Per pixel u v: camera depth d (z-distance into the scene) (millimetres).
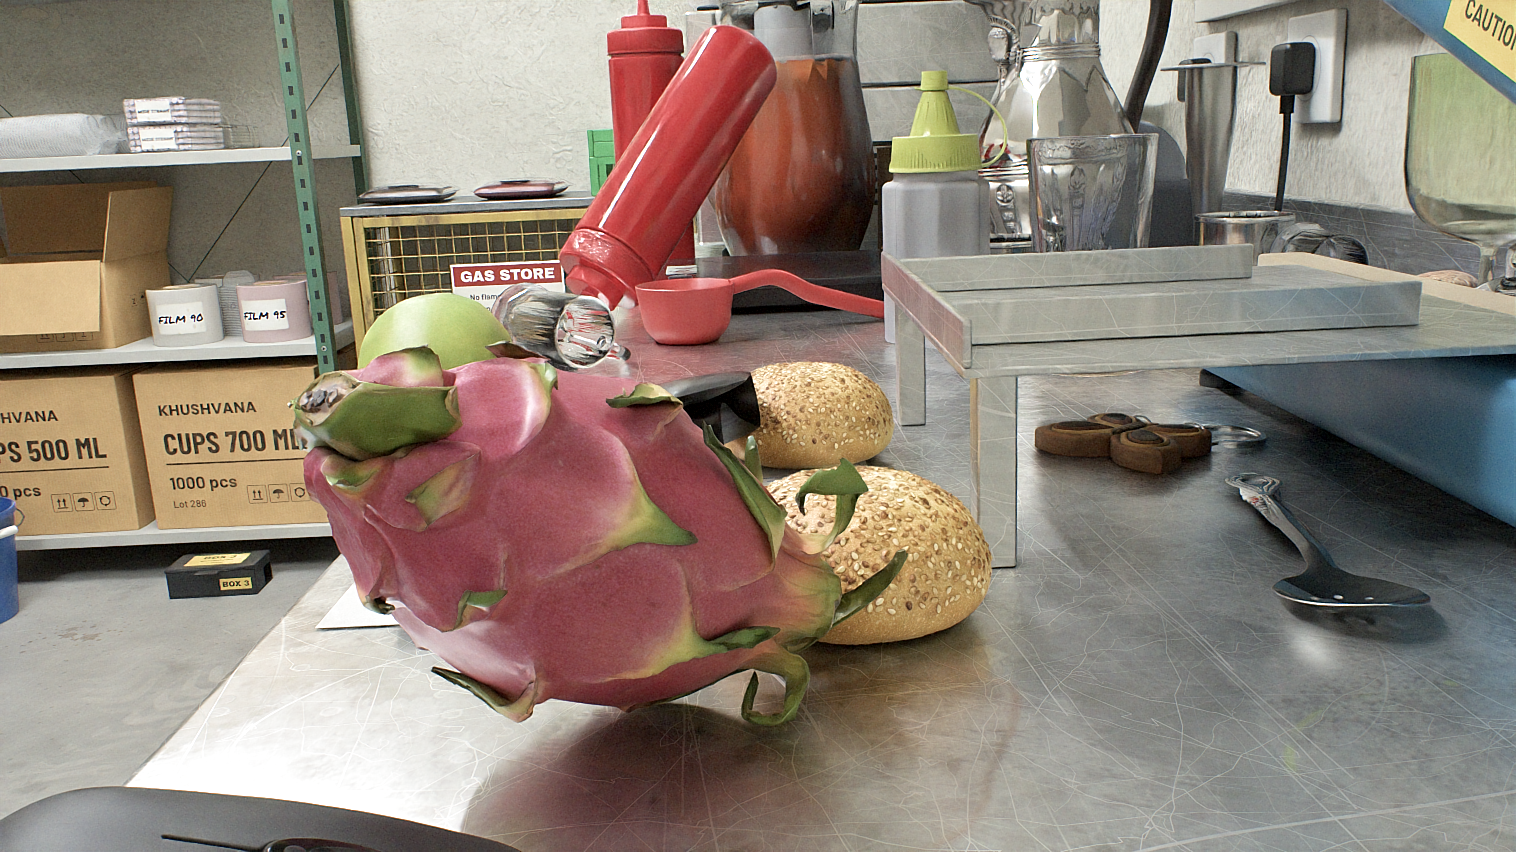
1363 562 366
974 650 317
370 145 3226
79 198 3188
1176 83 1328
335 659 328
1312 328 392
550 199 2874
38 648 2633
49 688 2430
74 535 3002
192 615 2784
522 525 237
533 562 238
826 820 242
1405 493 429
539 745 277
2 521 2751
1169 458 465
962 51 1274
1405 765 253
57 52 3155
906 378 551
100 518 3007
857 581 309
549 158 3244
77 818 174
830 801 249
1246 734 268
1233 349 366
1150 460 464
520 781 261
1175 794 246
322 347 2890
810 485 288
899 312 544
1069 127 901
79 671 2505
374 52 3172
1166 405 574
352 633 345
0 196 3236
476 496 234
